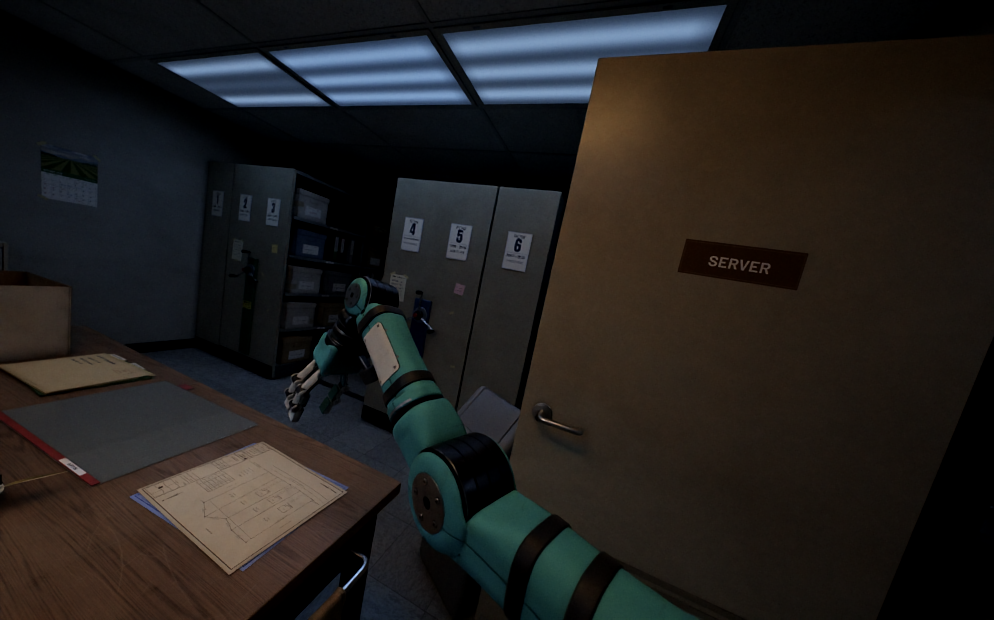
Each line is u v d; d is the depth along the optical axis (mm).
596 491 909
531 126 2037
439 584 1262
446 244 2135
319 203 2919
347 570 762
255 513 618
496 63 1504
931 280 645
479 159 2777
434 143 2624
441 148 2701
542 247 1899
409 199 2224
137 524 552
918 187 645
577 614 191
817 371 717
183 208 2935
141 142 2593
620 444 879
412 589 1266
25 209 2163
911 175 648
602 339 883
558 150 2299
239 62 1959
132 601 442
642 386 851
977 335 625
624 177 842
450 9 1258
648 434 852
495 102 1833
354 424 2403
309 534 598
